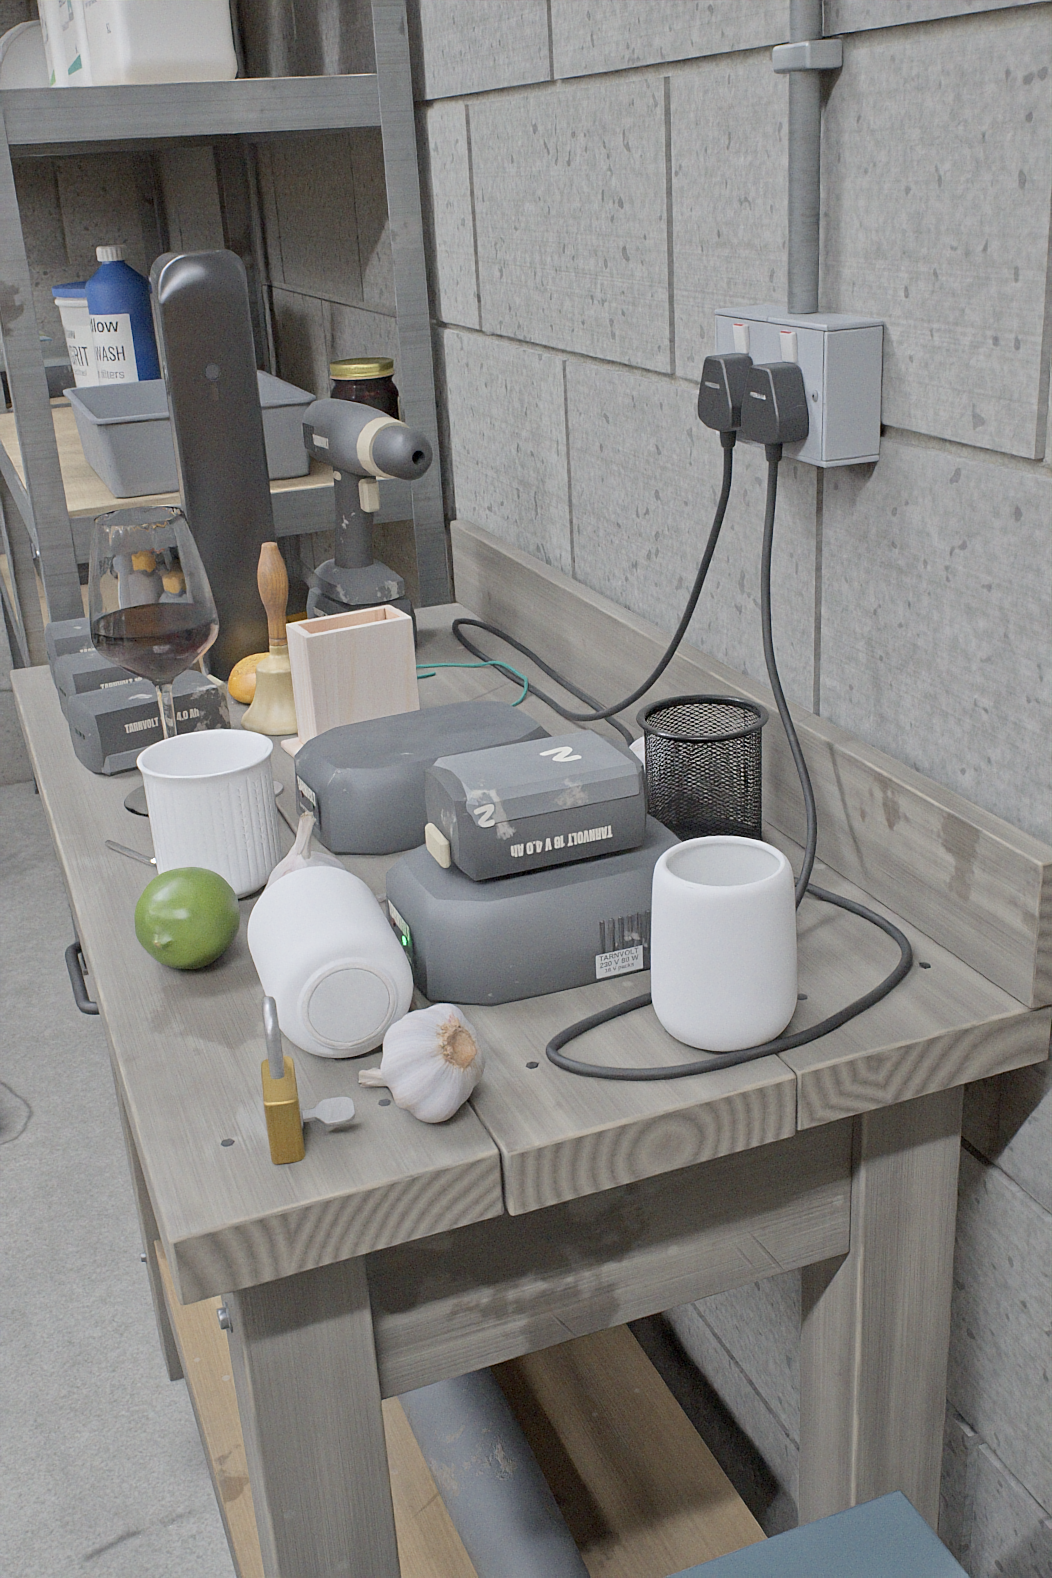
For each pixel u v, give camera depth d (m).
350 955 0.842
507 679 1.489
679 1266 0.919
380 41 1.628
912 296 0.934
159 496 1.759
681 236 1.191
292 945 0.849
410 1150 0.790
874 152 0.943
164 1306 1.793
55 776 1.311
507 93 1.475
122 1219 2.121
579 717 1.331
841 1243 0.960
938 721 0.987
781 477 1.115
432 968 0.916
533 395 1.534
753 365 0.996
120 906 1.072
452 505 1.838
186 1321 1.630
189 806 1.027
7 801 3.571
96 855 1.154
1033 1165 0.978
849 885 1.043
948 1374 1.125
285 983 0.841
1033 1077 0.961
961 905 0.928
